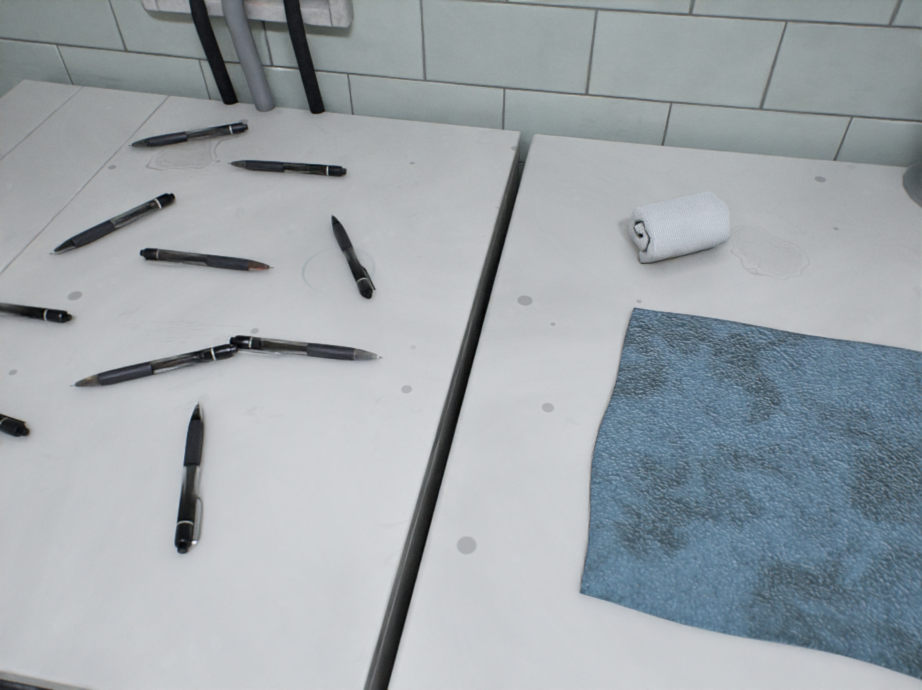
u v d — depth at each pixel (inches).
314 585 21.27
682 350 27.12
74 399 26.04
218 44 38.97
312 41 37.79
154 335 28.13
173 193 34.33
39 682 19.98
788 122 35.90
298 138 37.46
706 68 34.87
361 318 28.64
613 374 26.58
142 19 38.87
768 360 26.74
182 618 20.68
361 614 20.68
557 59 35.93
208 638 20.29
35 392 26.28
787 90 34.86
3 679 20.42
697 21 33.52
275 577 21.45
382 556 21.85
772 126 36.19
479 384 26.32
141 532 22.49
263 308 29.07
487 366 26.89
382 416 25.38
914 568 21.35
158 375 26.76
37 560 21.93
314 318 28.67
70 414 25.59
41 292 29.81
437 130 37.87
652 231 29.16
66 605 20.99
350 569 21.59
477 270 30.49
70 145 37.11
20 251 31.60
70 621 20.68
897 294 29.25
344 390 26.19
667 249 29.47
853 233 31.84
